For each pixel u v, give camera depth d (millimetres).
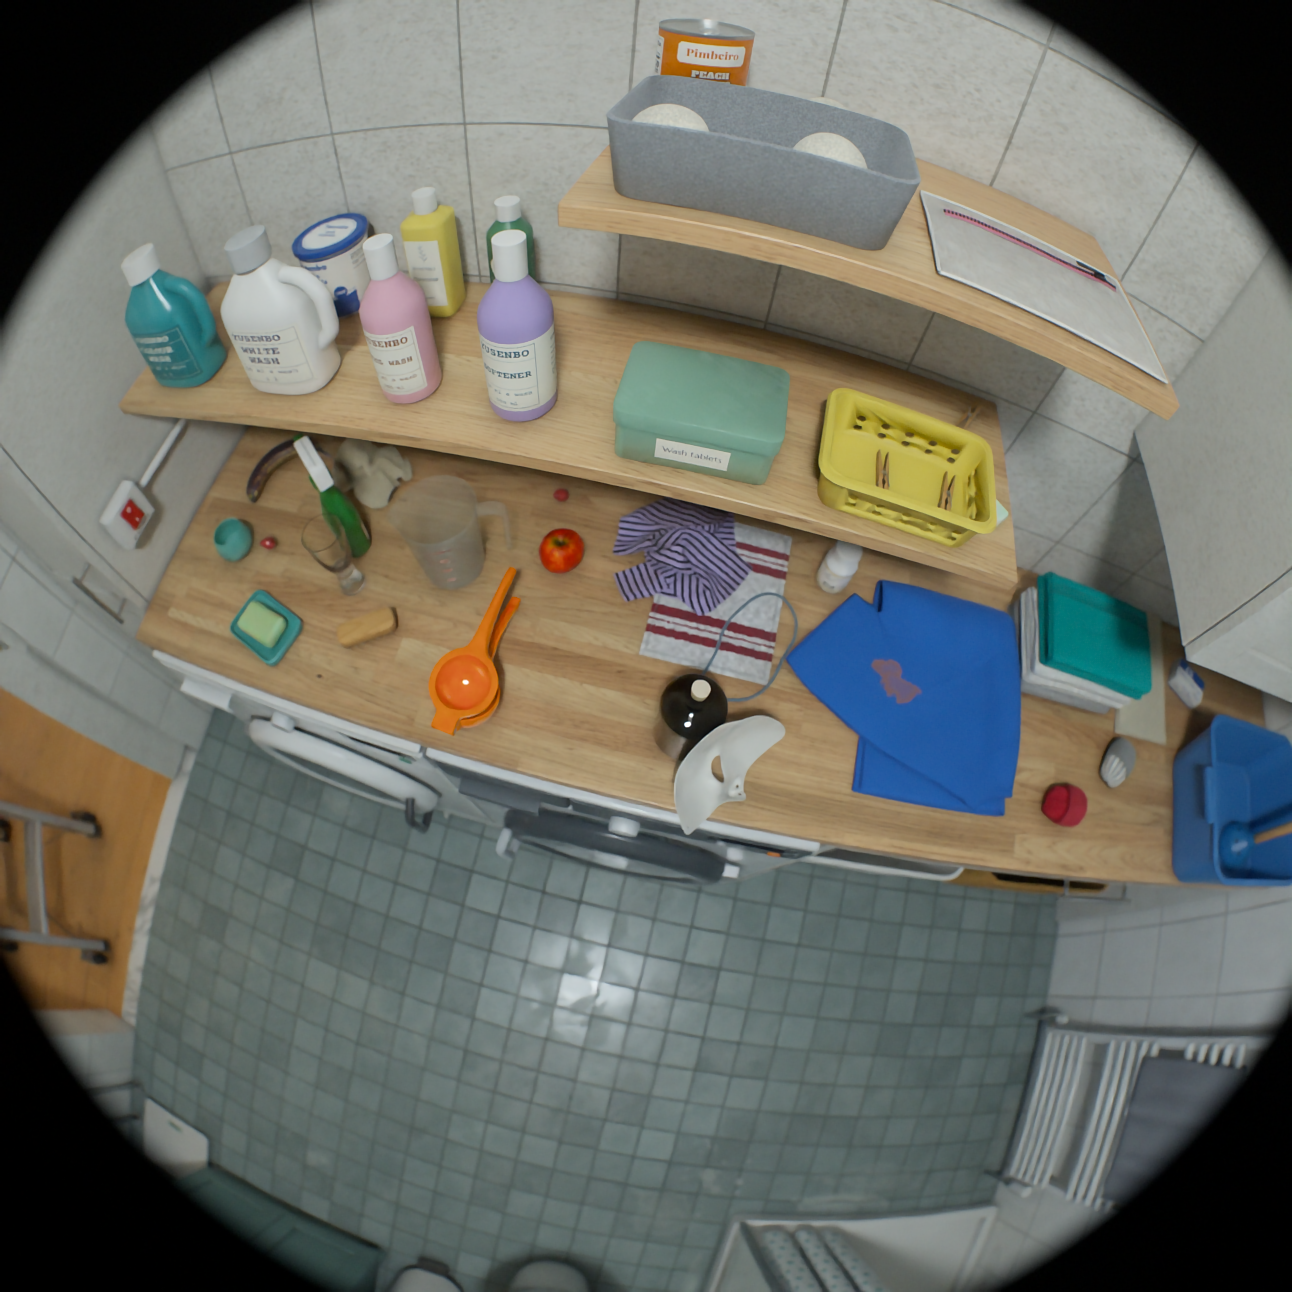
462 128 569
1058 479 871
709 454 646
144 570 890
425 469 1066
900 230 417
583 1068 1442
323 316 600
